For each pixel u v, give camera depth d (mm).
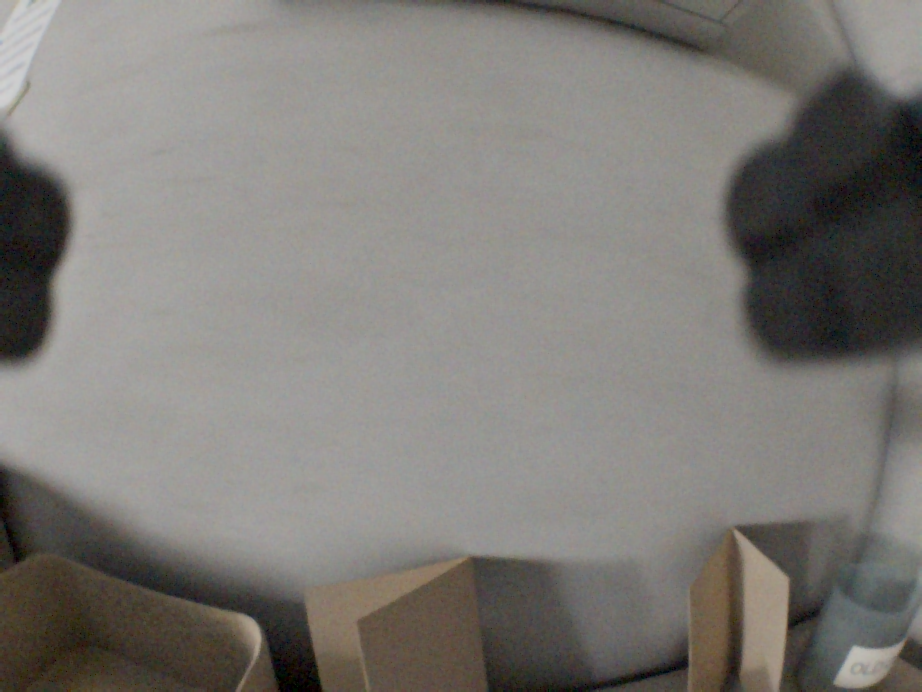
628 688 245
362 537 237
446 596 211
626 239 248
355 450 234
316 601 192
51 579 169
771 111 261
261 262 224
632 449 254
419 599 190
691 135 252
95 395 212
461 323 239
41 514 204
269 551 230
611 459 253
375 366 234
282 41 218
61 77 191
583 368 248
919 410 257
